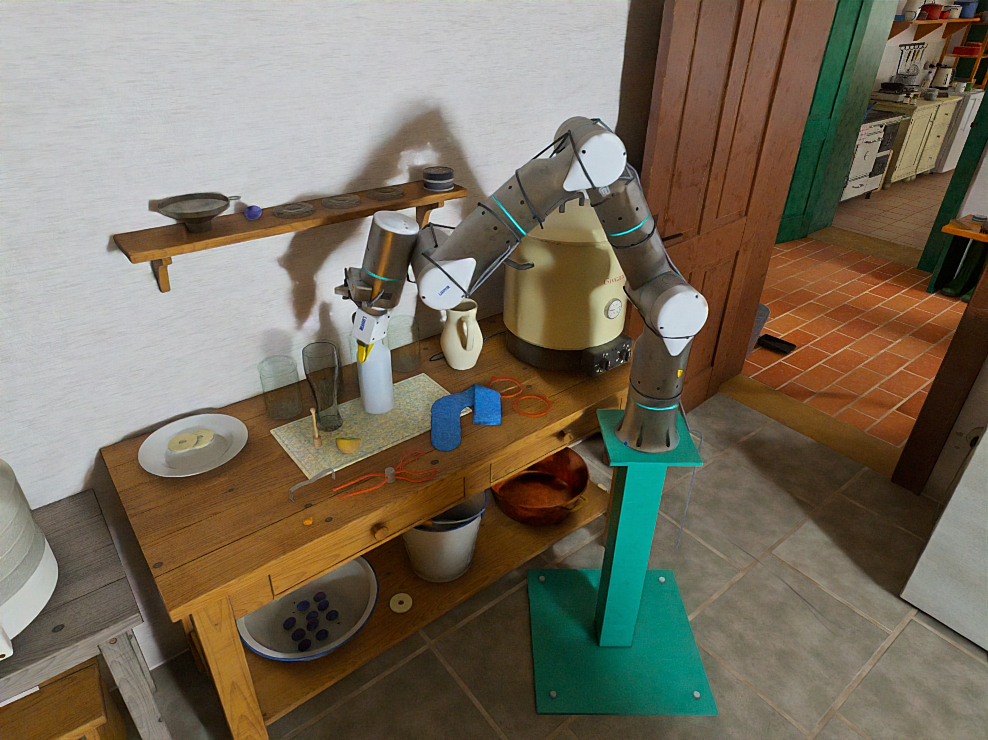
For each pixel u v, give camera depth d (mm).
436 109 1729
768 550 2346
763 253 3021
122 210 1359
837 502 2571
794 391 3276
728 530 2428
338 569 1909
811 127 4710
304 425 1616
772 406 3154
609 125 2167
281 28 1407
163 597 1166
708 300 2761
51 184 1264
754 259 2990
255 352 1689
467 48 1712
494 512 2219
